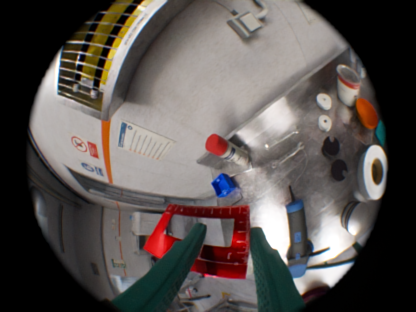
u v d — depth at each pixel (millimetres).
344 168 113
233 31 147
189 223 1879
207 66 250
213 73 272
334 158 158
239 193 412
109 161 526
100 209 2207
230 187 407
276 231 243
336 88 124
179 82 282
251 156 423
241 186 416
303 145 259
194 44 183
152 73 233
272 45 167
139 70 209
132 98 280
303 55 155
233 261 50
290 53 172
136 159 568
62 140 219
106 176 683
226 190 409
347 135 114
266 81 296
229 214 93
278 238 225
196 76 274
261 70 259
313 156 226
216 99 357
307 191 215
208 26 134
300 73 233
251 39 164
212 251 63
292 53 168
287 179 283
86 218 1532
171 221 2425
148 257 2548
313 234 139
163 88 287
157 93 296
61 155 285
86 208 1730
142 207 2051
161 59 203
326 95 166
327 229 107
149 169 685
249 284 577
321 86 188
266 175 349
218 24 128
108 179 731
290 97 264
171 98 325
